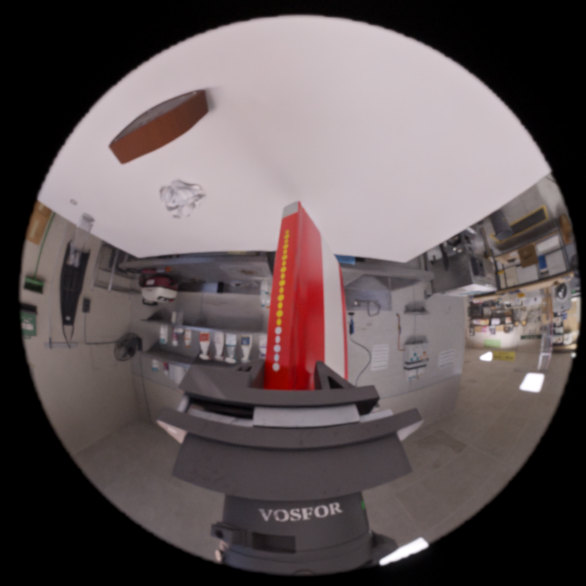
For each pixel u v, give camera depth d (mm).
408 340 1562
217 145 205
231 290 1491
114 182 171
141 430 905
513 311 2636
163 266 912
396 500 432
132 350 1145
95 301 807
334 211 440
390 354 1525
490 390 1381
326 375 97
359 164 260
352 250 708
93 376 611
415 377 1432
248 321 1484
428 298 1608
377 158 234
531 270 1069
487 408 1004
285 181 329
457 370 1546
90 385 525
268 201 403
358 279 1531
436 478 470
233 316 1481
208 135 175
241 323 1477
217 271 1081
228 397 51
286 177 316
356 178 302
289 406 52
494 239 1278
